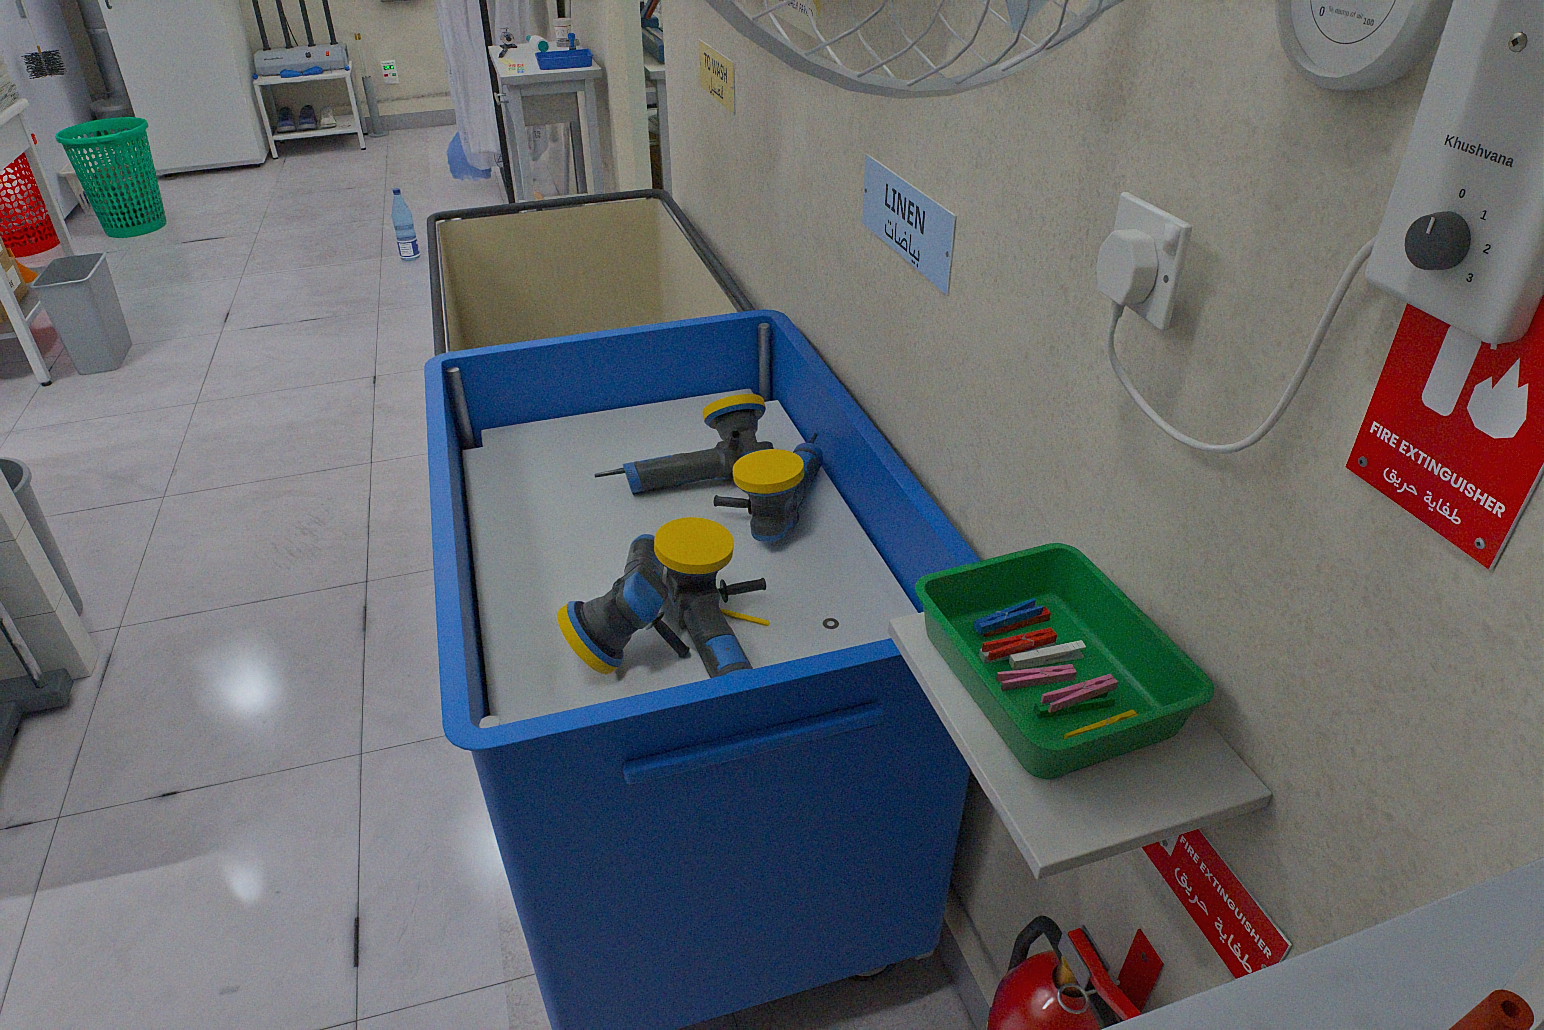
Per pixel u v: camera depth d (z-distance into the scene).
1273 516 0.741
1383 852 0.688
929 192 1.200
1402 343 0.598
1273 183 0.680
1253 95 0.681
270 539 2.652
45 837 1.853
